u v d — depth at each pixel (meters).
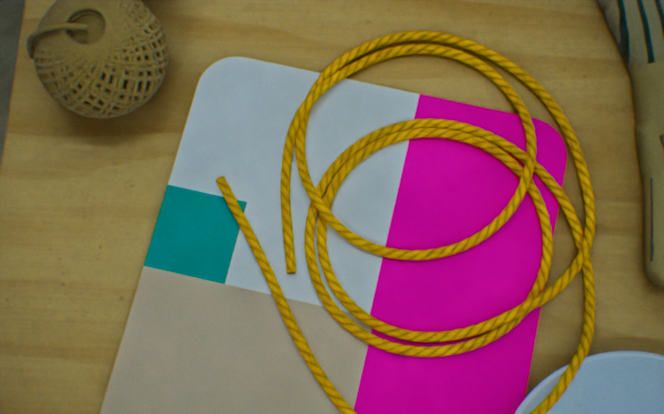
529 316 0.580
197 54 0.634
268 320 0.581
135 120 0.621
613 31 0.630
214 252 0.593
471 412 0.565
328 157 0.610
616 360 0.561
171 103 0.625
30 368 0.577
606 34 0.637
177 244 0.594
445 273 0.588
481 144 0.605
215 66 0.628
